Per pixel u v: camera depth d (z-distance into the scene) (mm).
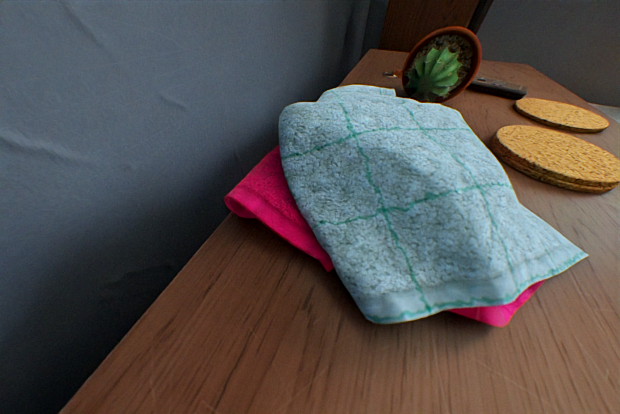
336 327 98
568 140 209
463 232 91
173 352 89
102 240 179
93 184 162
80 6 130
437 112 141
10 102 115
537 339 96
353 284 94
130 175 186
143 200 204
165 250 246
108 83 153
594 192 169
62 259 157
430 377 86
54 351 169
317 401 80
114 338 216
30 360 156
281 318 100
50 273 152
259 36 298
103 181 168
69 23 128
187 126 227
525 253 101
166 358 88
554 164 178
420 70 217
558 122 252
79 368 191
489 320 90
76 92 139
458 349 93
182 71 204
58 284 159
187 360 88
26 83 119
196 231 288
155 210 219
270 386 83
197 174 260
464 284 88
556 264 110
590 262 125
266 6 294
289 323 98
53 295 158
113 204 179
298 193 122
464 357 91
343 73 866
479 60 240
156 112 192
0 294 132
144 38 167
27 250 138
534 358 91
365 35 1062
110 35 147
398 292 89
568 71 890
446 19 548
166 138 208
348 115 122
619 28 771
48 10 119
